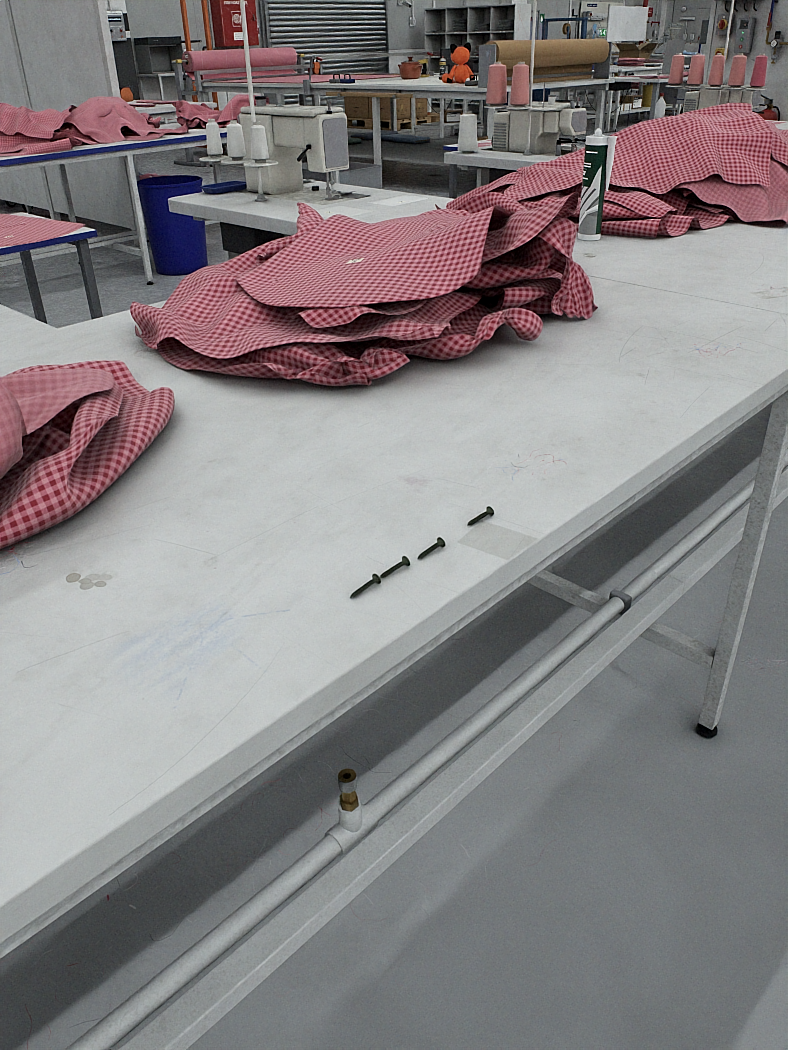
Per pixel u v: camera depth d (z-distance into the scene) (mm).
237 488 837
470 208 1742
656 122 2064
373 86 7024
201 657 609
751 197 1935
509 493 814
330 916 1066
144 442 887
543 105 3189
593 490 815
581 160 2081
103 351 1222
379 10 13772
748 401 1022
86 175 5664
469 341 1109
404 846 1150
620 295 1412
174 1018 929
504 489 821
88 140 4362
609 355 1151
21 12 5443
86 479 802
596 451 890
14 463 781
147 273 4623
